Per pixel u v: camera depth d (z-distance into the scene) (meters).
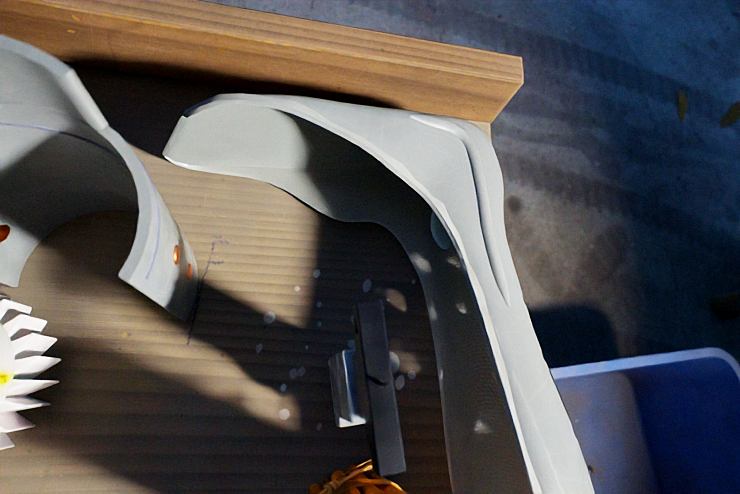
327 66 0.277
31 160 0.199
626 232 1.296
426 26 1.343
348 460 0.254
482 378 0.275
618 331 1.205
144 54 0.270
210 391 0.248
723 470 0.926
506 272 0.247
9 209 0.217
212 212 0.275
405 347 0.278
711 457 0.947
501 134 1.295
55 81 0.145
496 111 0.319
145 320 0.251
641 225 1.314
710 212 1.382
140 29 0.251
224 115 0.235
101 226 0.259
